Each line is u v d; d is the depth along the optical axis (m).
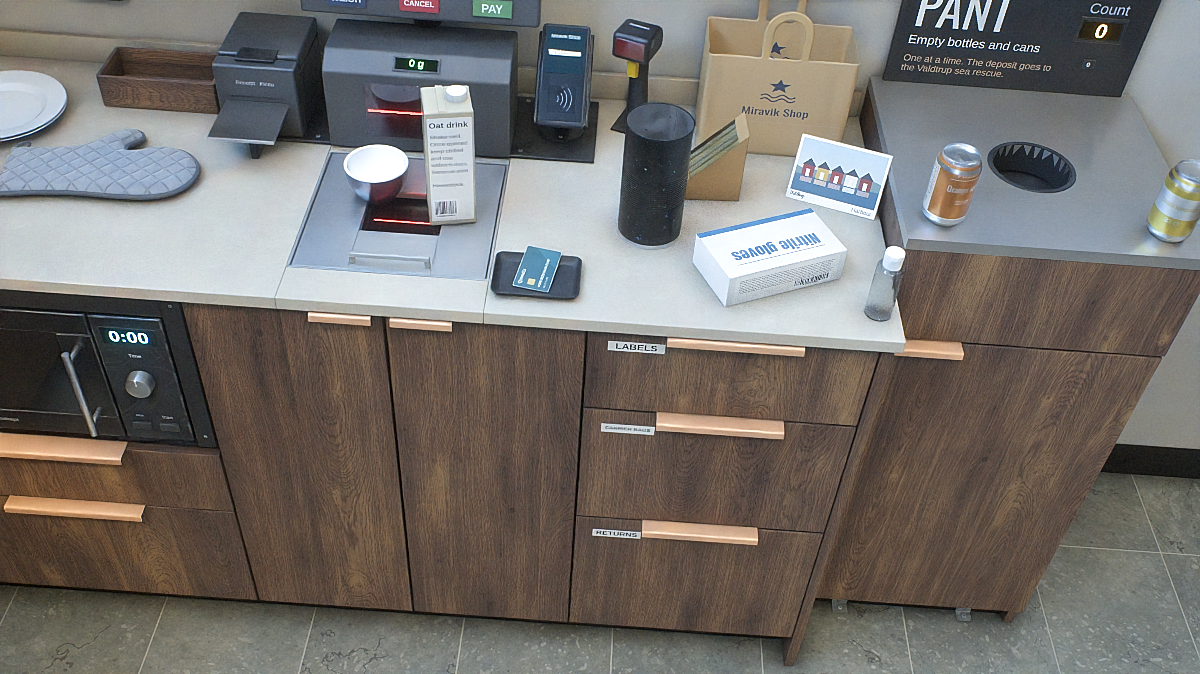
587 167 1.927
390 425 1.865
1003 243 1.709
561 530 2.036
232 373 1.798
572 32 1.897
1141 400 2.562
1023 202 1.786
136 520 2.031
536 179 1.895
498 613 2.227
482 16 1.821
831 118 1.927
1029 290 1.763
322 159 1.903
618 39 1.875
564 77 1.895
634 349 1.721
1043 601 2.456
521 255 1.741
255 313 1.706
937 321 1.816
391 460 1.925
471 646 2.305
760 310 1.693
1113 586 2.494
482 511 2.009
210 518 2.059
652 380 1.765
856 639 2.364
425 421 1.854
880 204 1.891
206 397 1.839
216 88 1.876
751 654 2.326
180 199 1.807
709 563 2.084
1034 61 1.986
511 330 1.706
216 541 2.107
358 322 1.675
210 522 2.068
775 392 1.771
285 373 1.792
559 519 2.015
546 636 2.330
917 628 2.391
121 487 2.009
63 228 1.741
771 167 1.956
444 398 1.815
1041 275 1.742
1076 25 1.937
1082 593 2.477
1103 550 2.563
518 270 1.714
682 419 1.809
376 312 1.666
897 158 1.855
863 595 2.337
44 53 2.070
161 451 1.939
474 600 2.200
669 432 1.845
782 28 1.951
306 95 1.930
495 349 1.735
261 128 1.832
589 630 2.345
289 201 1.818
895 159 1.852
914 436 2.002
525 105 2.042
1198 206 1.676
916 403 1.945
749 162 1.964
